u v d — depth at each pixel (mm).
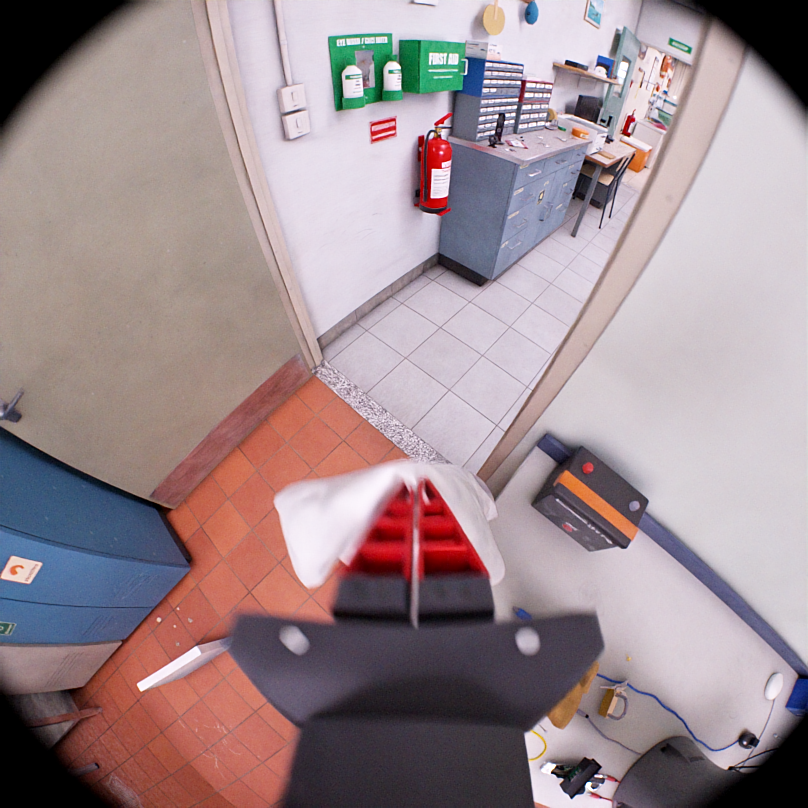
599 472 485
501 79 1039
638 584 501
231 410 1308
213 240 791
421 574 92
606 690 405
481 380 1666
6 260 300
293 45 544
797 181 90
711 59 76
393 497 140
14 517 386
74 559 556
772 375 214
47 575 472
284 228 1072
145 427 953
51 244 393
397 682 57
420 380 1662
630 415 426
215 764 730
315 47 591
